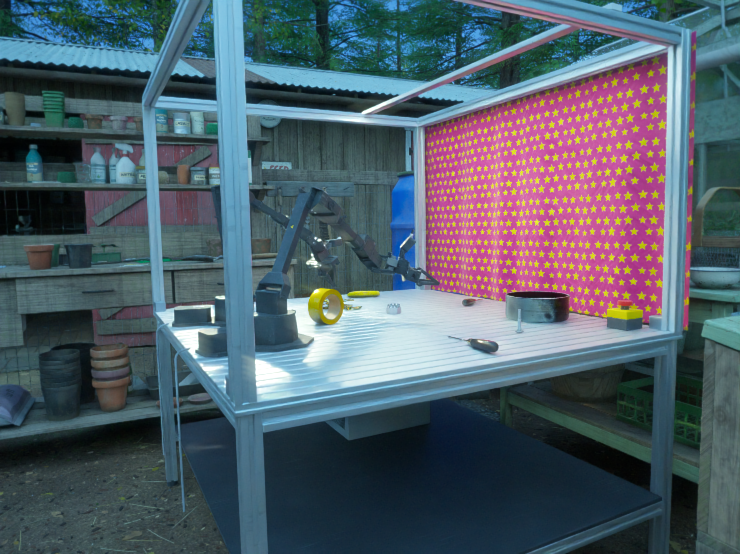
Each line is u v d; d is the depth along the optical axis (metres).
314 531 1.402
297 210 1.505
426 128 2.614
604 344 1.370
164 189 2.808
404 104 5.372
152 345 4.867
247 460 0.971
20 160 7.143
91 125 2.635
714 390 0.858
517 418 2.856
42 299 2.202
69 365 2.345
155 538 1.794
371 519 1.455
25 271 2.163
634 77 1.614
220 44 0.890
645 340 1.442
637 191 1.635
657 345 1.477
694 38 1.450
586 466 1.746
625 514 1.467
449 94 6.282
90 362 2.594
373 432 2.048
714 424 0.859
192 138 2.821
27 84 4.378
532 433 2.645
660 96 1.559
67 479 2.230
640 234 1.640
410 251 3.071
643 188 1.622
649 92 1.584
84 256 2.290
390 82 6.914
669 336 1.488
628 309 1.558
